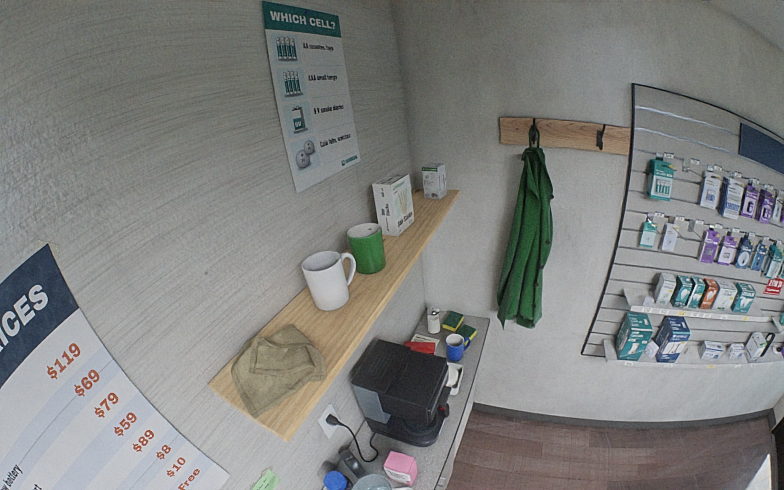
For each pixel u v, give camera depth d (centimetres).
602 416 139.0
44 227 17.0
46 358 16.3
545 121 85.9
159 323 34.7
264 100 48.3
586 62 69.4
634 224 86.1
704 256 70.3
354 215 83.1
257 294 53.7
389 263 70.4
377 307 56.7
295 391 40.6
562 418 154.1
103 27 16.4
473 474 142.9
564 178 94.2
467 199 116.2
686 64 47.5
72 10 10.0
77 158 20.2
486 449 156.3
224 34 35.9
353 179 80.4
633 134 71.7
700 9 29.5
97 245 25.0
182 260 38.3
